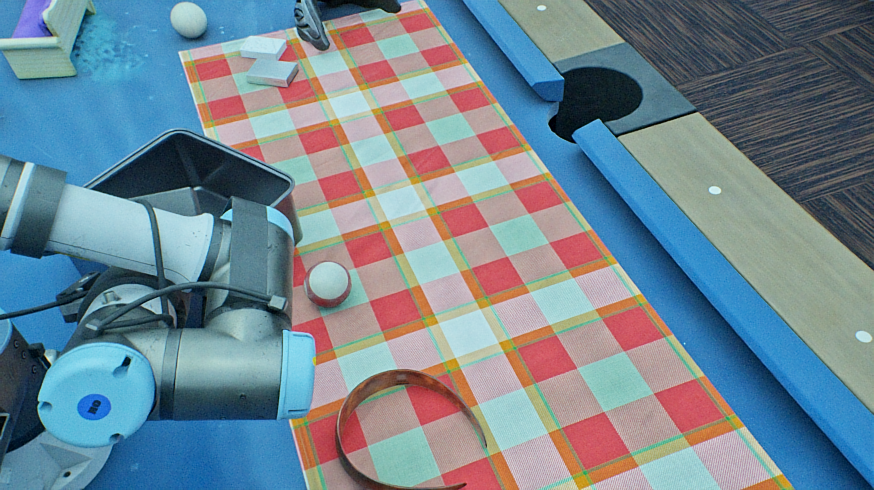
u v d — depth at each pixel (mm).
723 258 911
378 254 994
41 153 1157
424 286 953
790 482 769
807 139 2284
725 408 823
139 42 1353
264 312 559
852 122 2325
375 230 1024
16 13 1418
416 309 929
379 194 1072
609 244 991
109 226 556
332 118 1194
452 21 1373
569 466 783
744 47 2615
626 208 1035
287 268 609
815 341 827
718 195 982
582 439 803
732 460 784
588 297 931
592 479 773
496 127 1164
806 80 2474
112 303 571
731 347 877
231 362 525
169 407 519
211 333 539
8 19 1405
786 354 818
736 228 942
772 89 2453
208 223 589
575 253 981
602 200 1047
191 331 538
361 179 1095
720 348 876
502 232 1012
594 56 1201
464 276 962
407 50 1315
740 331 843
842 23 2670
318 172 1109
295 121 1192
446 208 1048
